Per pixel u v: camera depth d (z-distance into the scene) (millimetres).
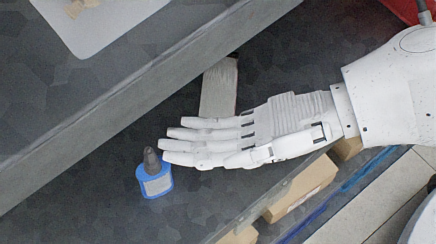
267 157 473
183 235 619
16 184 243
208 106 670
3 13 257
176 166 653
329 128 501
